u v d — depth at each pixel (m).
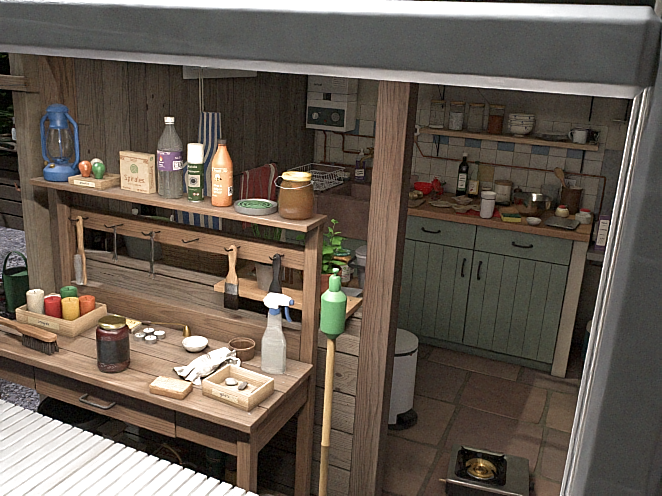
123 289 2.432
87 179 2.197
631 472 0.063
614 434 0.063
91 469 1.667
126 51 0.076
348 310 2.134
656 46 0.054
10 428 1.820
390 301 2.126
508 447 3.121
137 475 1.655
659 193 0.056
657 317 0.059
